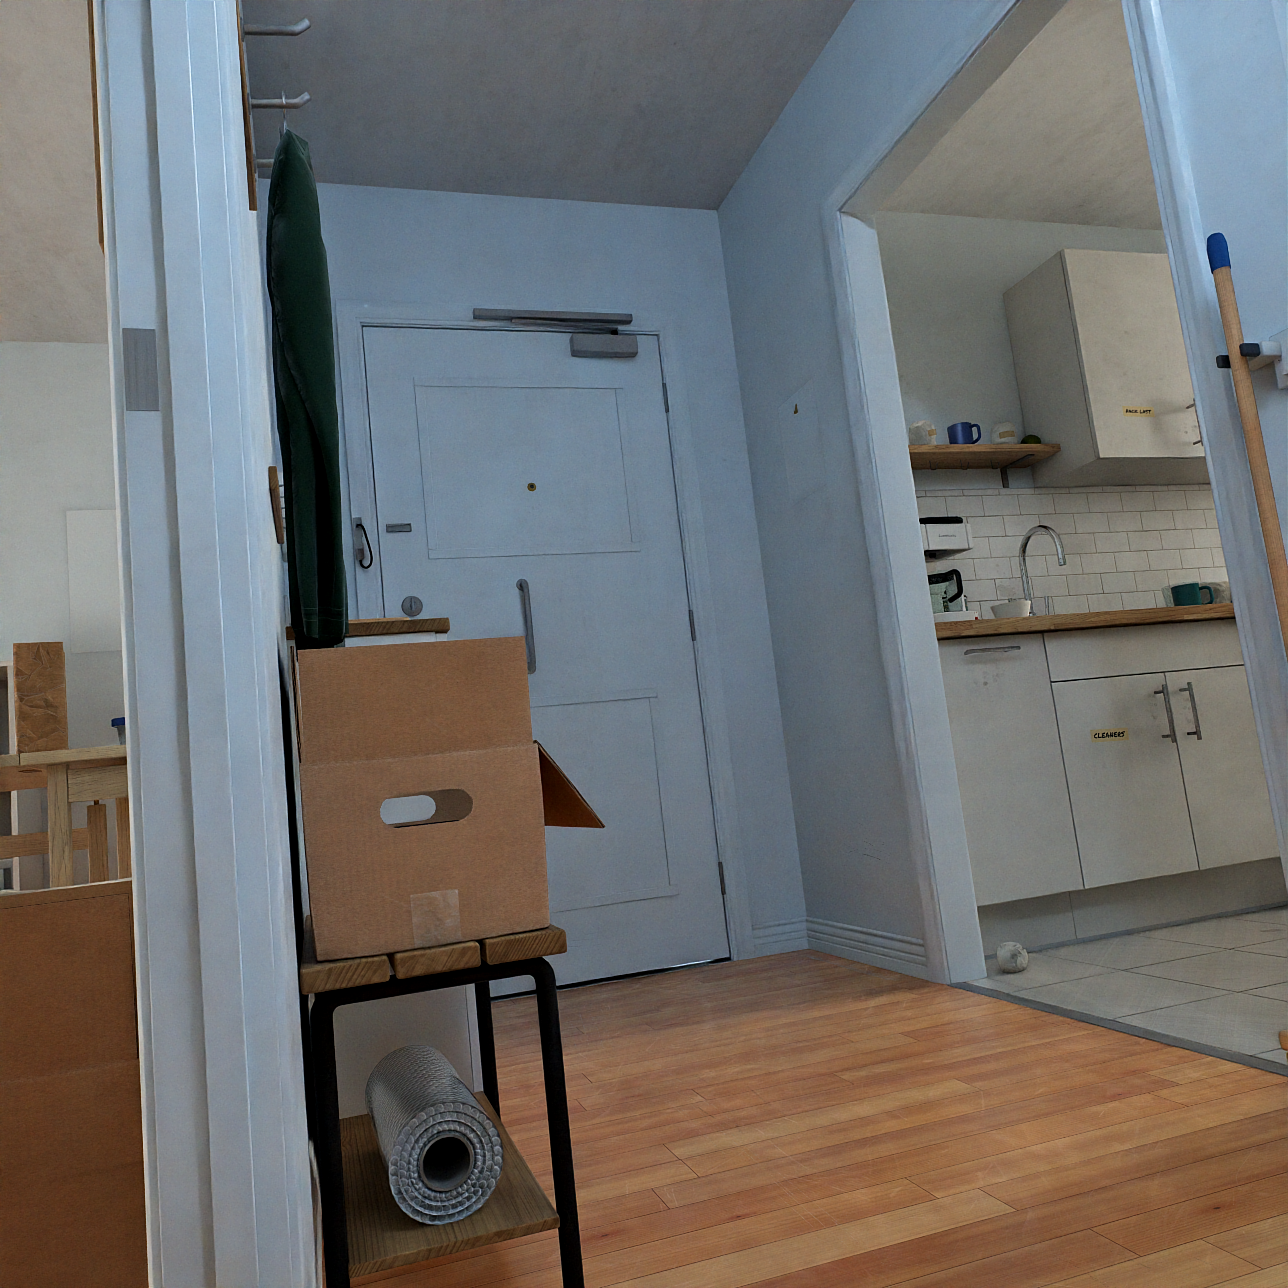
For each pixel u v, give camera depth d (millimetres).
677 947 3158
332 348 1271
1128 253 3599
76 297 3722
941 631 2797
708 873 3224
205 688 927
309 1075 1960
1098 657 2985
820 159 2906
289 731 2266
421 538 3126
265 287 3104
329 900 1030
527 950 1063
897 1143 1550
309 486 1247
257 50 2631
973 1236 1232
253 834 930
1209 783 3029
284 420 1269
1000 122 3281
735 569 3412
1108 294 3543
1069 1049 1921
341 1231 1010
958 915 2590
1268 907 3099
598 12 2628
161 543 947
